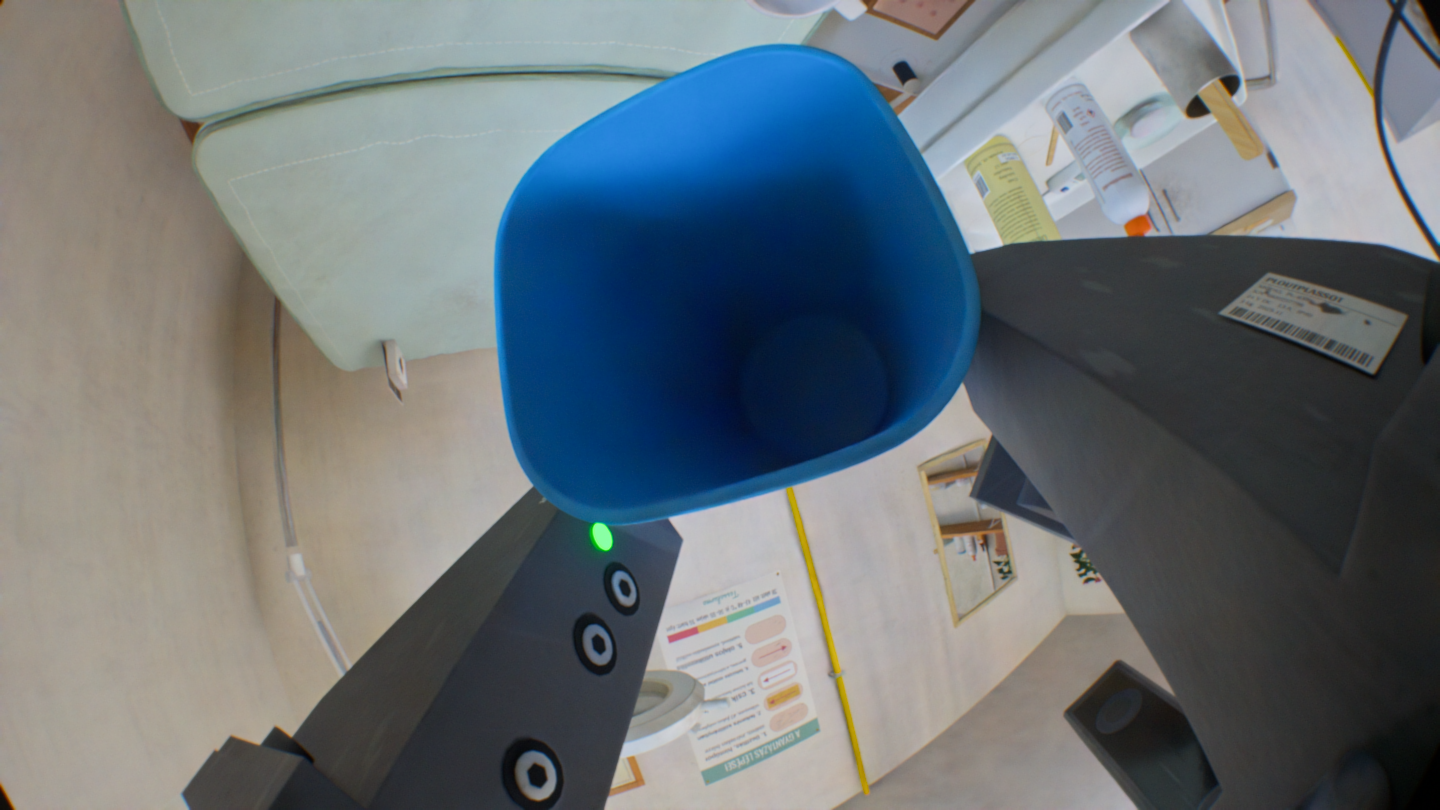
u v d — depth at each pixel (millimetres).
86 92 198
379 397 1099
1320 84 460
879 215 81
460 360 1212
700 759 1149
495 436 1200
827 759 1281
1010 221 395
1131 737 86
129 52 272
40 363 211
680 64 400
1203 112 225
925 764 1304
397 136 359
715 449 121
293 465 956
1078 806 754
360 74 280
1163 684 1007
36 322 198
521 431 67
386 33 251
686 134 80
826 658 1380
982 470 118
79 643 192
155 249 533
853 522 1547
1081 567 1711
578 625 57
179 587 507
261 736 583
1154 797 59
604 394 90
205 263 766
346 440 1035
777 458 148
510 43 312
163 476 540
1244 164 725
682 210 99
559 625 55
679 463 99
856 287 124
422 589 1022
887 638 1482
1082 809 734
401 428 1105
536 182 78
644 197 93
